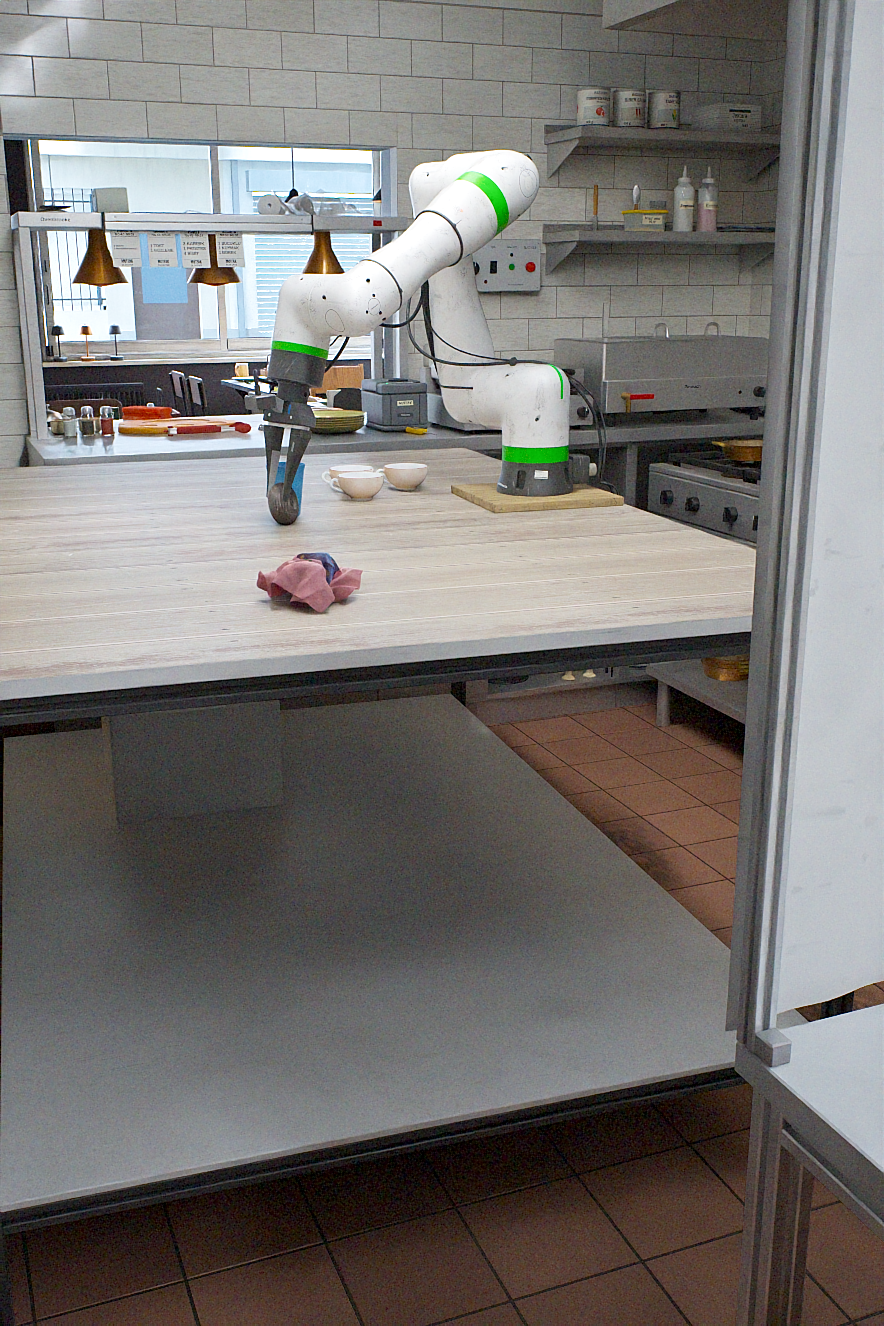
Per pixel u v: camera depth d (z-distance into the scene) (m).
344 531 2.348
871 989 2.590
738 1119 2.190
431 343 2.737
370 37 3.916
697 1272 1.852
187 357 9.038
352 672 1.602
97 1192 1.691
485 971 2.211
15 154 8.267
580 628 1.676
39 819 2.854
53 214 3.619
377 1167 2.076
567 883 2.534
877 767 0.956
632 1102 1.917
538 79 4.134
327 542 2.248
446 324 2.644
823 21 0.733
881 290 0.847
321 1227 1.945
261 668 1.555
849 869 0.965
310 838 2.747
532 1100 1.862
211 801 2.873
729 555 2.121
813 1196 2.004
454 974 2.202
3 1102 1.863
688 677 3.991
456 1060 1.958
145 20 3.680
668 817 3.431
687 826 3.374
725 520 3.546
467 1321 1.767
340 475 2.695
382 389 3.860
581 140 4.080
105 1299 1.809
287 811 2.889
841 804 0.945
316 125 3.925
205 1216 1.969
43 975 2.206
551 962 2.239
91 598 1.853
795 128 0.780
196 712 2.807
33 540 2.281
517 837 2.746
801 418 0.795
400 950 2.282
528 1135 2.152
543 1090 1.884
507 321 4.311
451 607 1.789
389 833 2.770
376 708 3.590
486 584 1.926
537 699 4.206
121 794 2.807
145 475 3.059
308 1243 1.912
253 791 2.896
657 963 2.234
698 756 3.873
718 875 3.093
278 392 2.358
